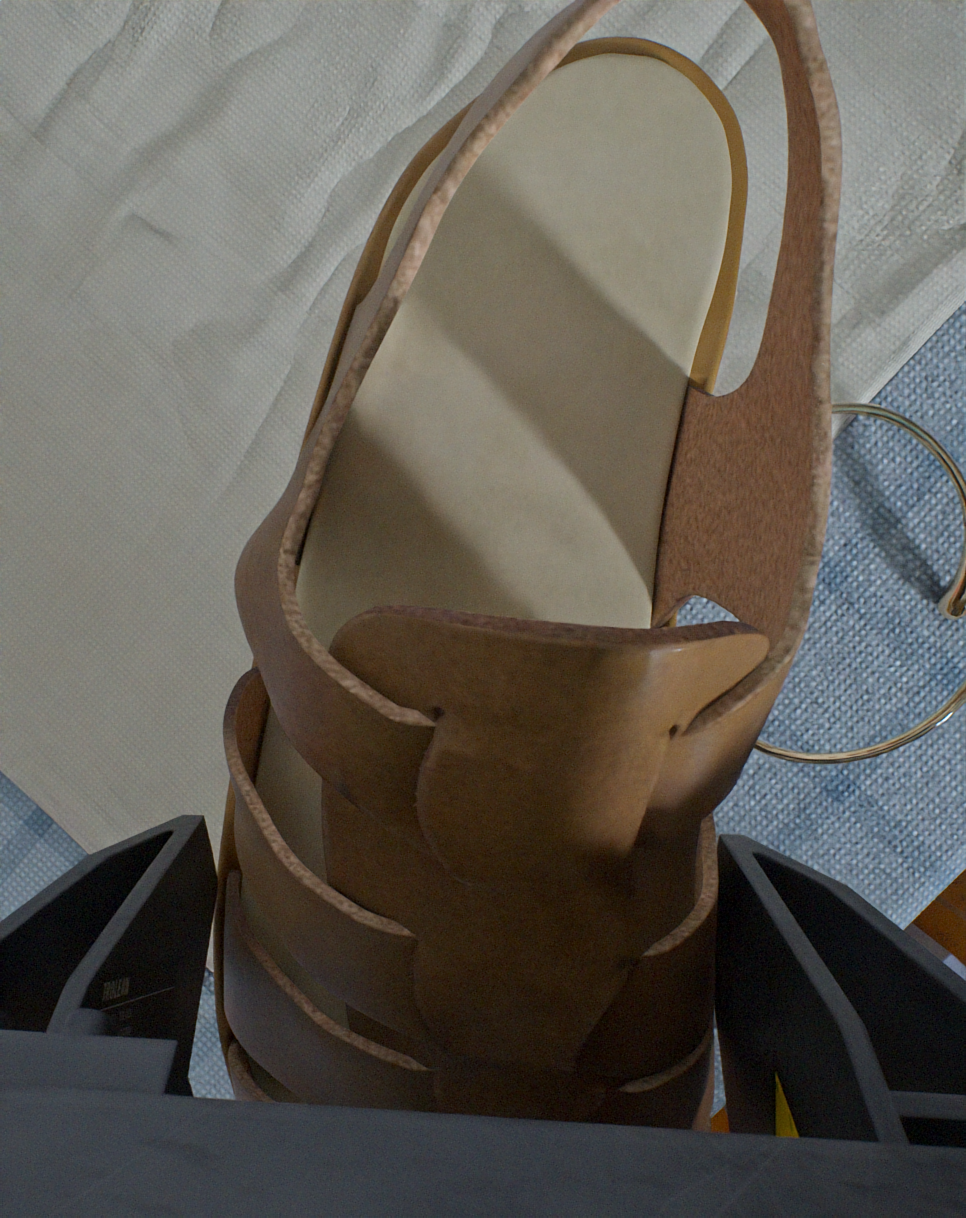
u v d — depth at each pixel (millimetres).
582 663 66
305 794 129
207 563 194
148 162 190
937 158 173
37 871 205
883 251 175
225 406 191
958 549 179
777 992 95
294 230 187
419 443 122
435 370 121
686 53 177
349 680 75
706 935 97
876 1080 76
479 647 67
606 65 115
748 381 101
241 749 117
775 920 97
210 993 203
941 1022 95
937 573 180
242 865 115
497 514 123
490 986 91
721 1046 115
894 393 179
